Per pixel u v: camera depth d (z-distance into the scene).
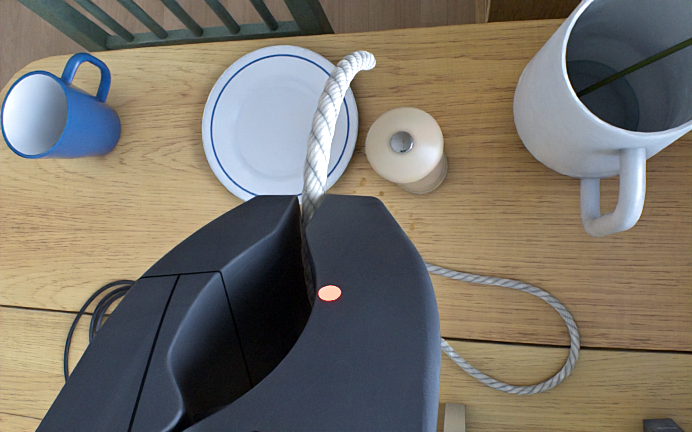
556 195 0.454
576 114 0.280
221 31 0.729
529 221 0.459
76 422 0.081
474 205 0.470
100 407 0.083
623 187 0.289
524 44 0.463
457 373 0.470
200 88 0.539
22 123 0.508
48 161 0.583
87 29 0.733
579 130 0.293
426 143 0.329
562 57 0.277
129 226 0.555
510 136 0.464
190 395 0.100
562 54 0.277
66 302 0.572
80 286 0.568
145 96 0.555
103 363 0.090
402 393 0.080
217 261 0.113
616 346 0.439
